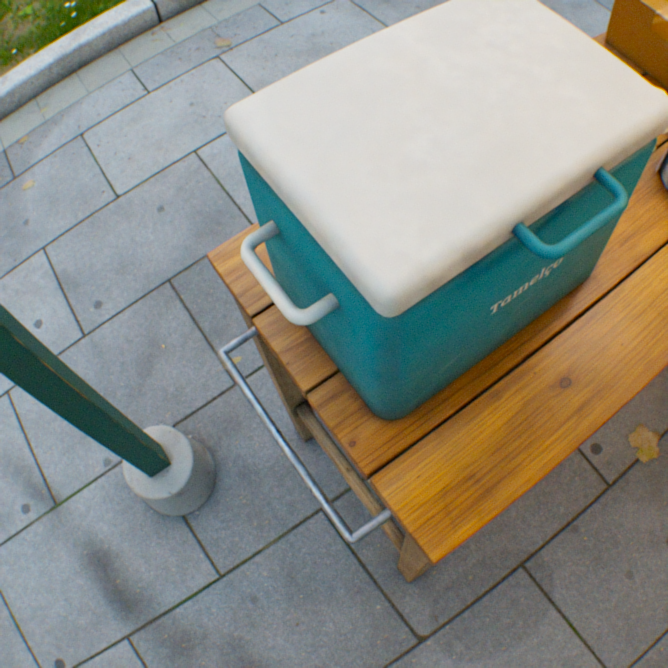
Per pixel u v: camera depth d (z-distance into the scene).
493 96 0.505
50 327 1.709
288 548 1.413
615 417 1.500
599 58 0.526
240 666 1.292
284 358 0.748
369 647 1.302
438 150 0.480
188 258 1.780
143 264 1.782
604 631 1.272
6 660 1.282
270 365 1.070
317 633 1.322
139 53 2.228
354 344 0.581
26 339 0.785
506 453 0.682
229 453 1.522
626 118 0.490
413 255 0.439
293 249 0.572
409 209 0.457
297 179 0.476
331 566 1.389
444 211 0.454
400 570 1.321
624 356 0.723
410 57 0.532
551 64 0.522
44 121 2.106
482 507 0.658
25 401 1.610
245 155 0.523
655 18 0.842
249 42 2.200
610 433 1.483
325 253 0.499
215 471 1.503
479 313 0.577
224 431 1.547
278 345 0.756
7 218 1.910
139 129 2.033
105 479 1.504
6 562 1.408
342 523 0.750
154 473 1.332
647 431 1.474
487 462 0.679
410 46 0.539
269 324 0.769
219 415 1.566
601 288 0.765
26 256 1.830
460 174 0.469
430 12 0.562
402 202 0.460
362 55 0.536
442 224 0.449
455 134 0.487
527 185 0.461
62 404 0.917
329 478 1.482
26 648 1.303
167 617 1.348
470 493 0.665
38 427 1.574
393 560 1.387
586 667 1.237
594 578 1.331
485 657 1.273
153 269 1.771
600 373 0.716
